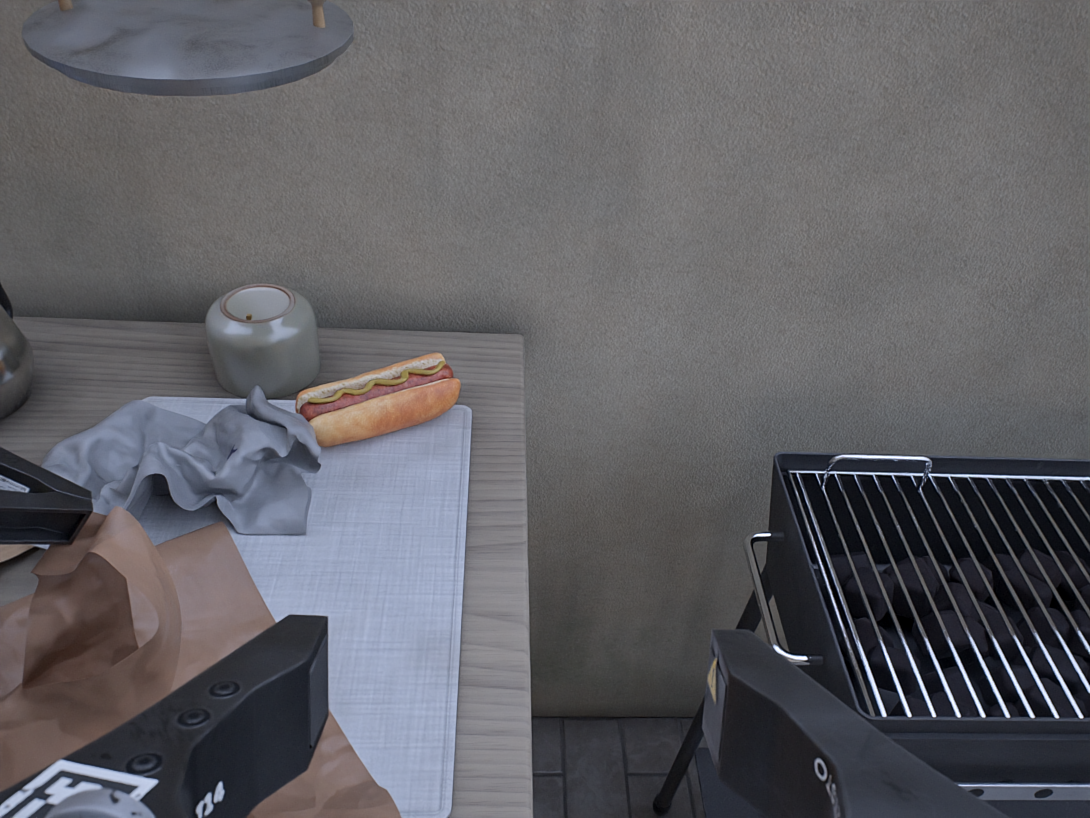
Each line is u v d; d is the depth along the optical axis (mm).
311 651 187
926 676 841
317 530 743
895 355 1055
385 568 717
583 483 1169
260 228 917
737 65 831
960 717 689
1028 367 1075
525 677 654
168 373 891
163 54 522
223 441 761
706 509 1210
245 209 903
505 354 955
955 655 756
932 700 792
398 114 847
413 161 878
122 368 892
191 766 153
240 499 756
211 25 559
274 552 722
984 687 828
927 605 900
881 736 167
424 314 992
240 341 829
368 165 878
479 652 668
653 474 1164
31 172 870
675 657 1424
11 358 801
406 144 866
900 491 907
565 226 929
